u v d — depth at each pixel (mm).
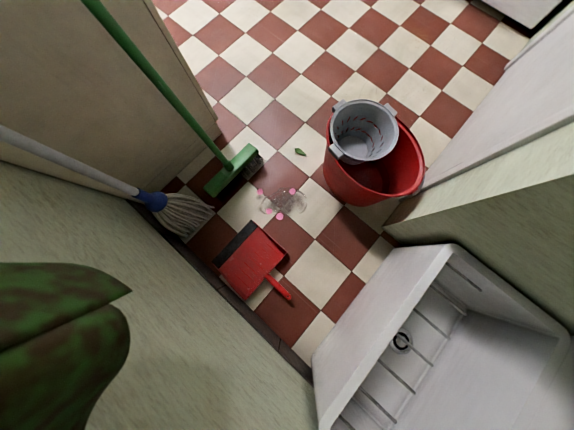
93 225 501
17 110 413
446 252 542
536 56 770
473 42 1063
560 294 445
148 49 514
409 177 685
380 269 787
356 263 826
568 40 618
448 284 722
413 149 665
